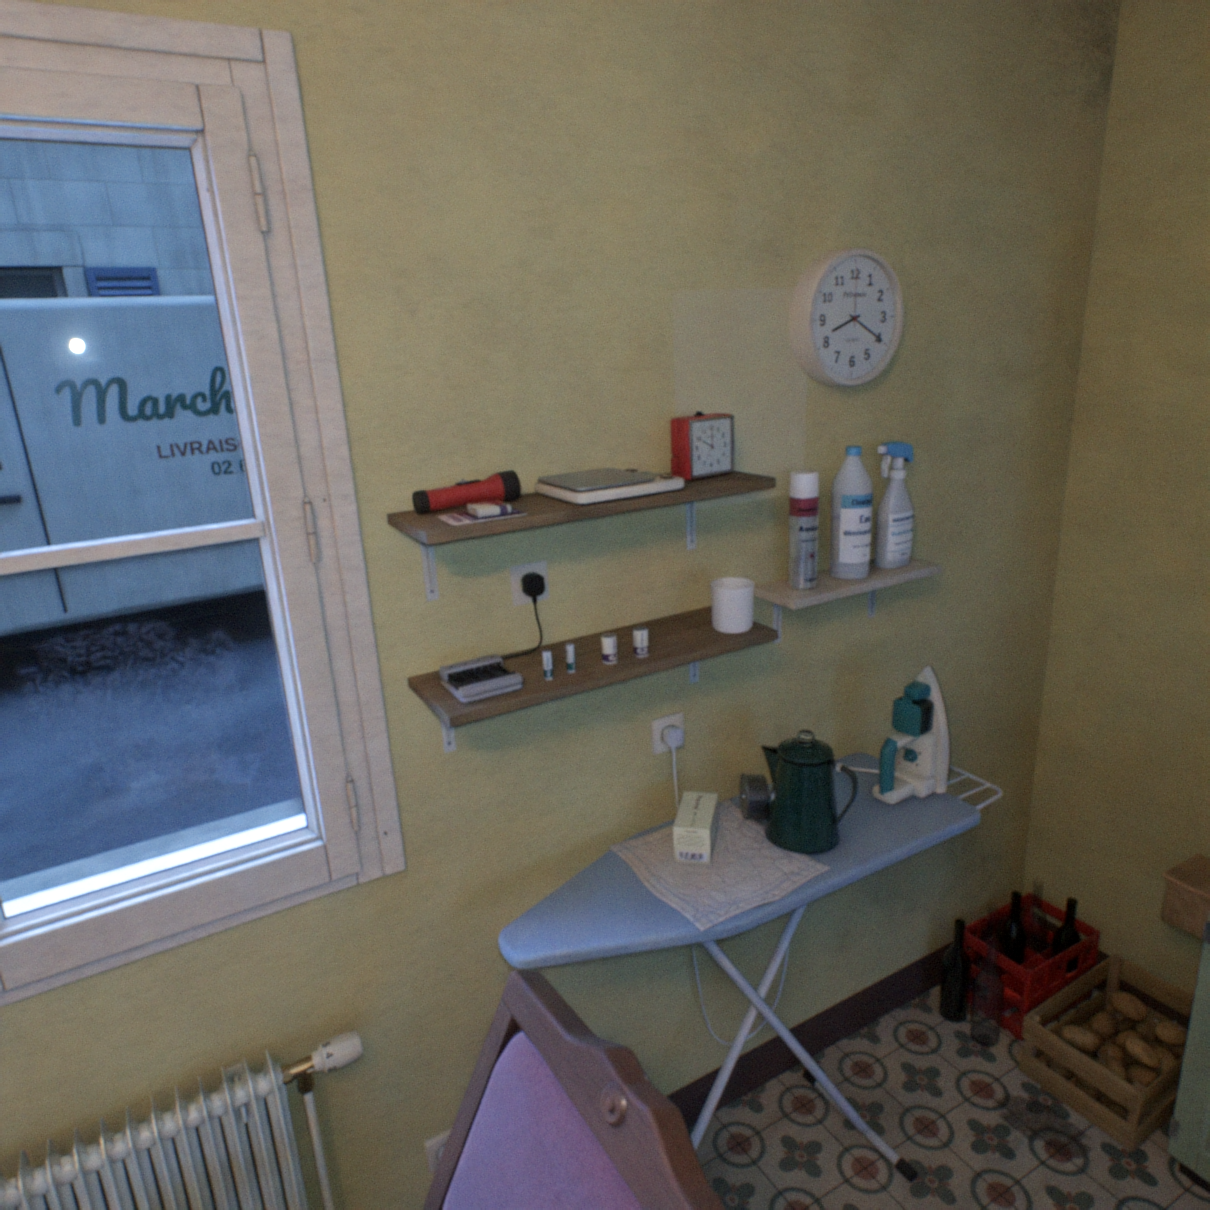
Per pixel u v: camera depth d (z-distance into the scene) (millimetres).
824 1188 1964
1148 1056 2116
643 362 1569
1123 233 2042
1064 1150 2026
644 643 1508
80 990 1338
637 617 1695
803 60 1588
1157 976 2325
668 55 1457
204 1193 1421
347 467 1336
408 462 1398
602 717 1709
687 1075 2082
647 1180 904
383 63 1246
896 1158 1998
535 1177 1012
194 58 1127
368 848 1512
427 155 1304
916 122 1751
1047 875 2557
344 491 1343
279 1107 1423
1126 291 2060
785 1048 2247
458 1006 1699
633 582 1671
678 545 1703
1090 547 2253
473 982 1704
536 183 1396
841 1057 2306
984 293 1962
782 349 1717
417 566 1446
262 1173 1466
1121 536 2179
